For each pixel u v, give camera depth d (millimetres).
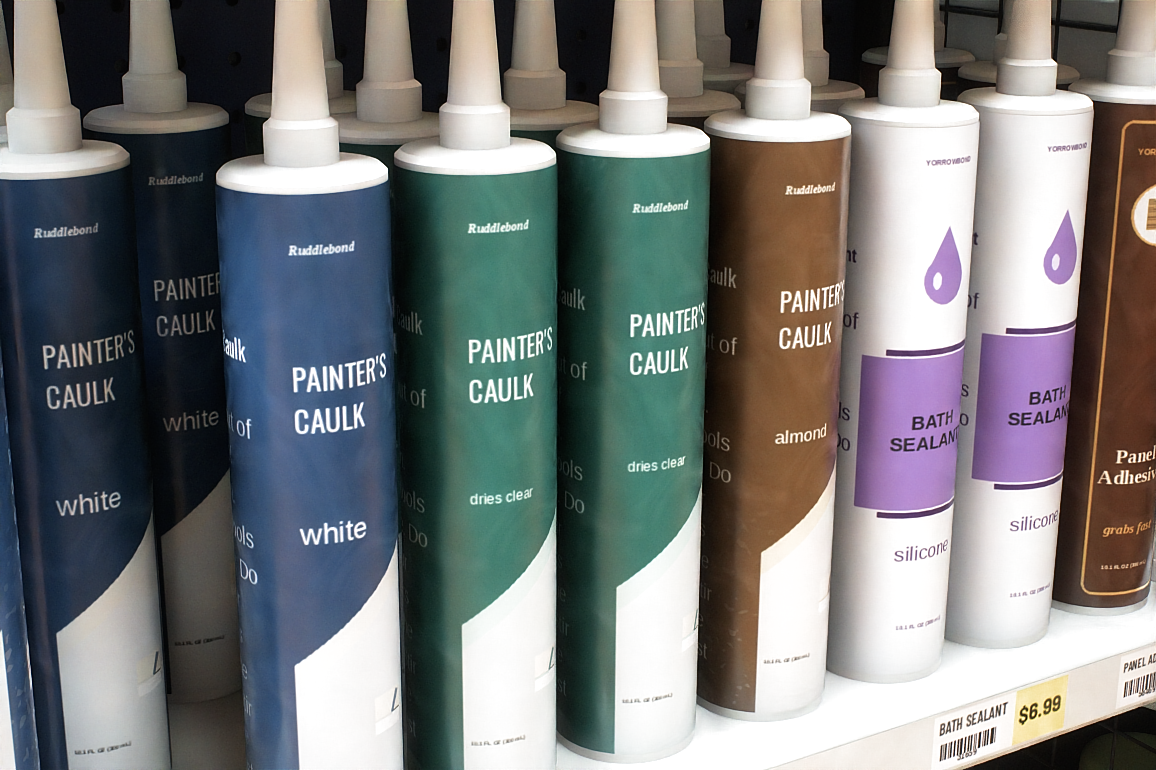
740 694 659
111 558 573
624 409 593
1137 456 730
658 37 661
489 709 591
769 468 632
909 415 659
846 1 962
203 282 633
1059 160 664
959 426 703
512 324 556
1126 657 732
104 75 763
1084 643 725
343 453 536
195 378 640
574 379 599
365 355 533
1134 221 701
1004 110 661
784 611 648
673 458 602
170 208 620
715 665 661
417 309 558
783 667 655
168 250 624
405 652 605
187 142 617
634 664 620
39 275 540
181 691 671
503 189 543
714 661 661
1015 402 690
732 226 613
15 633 505
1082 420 730
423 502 576
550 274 564
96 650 578
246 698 571
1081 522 741
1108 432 727
